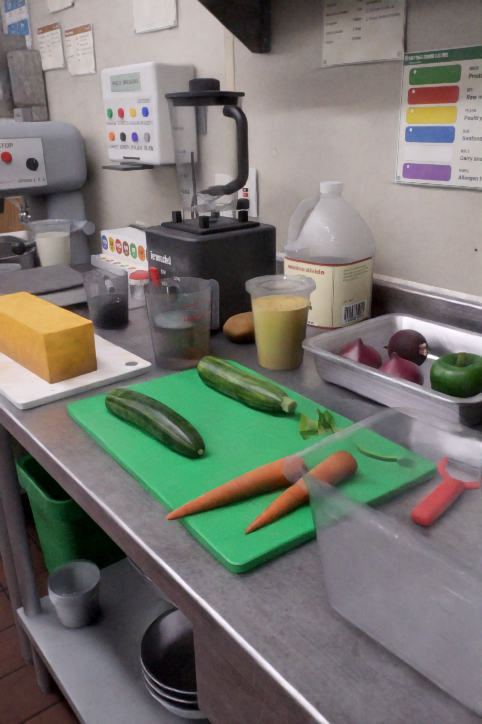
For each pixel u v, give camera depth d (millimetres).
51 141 1933
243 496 691
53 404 974
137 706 1209
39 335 991
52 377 1012
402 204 1177
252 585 590
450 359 891
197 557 629
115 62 1861
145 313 1415
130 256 1763
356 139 1225
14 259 1954
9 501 1316
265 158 1446
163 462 778
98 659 1316
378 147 1188
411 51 1084
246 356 1149
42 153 1917
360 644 521
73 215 2083
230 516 670
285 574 603
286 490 684
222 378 942
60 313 1083
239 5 1299
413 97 1096
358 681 487
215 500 678
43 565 1973
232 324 1199
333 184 1135
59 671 1290
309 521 659
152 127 1545
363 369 912
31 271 1561
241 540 632
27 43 2301
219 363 966
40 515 1799
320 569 608
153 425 811
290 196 1412
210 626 564
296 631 536
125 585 1522
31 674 1586
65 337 1007
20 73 2208
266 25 1330
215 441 825
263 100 1404
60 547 1723
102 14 1852
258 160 1467
